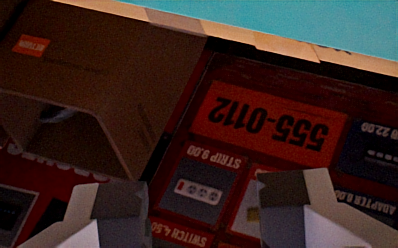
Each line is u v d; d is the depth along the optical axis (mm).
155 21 594
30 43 1773
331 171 1837
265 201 164
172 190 1872
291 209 162
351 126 1899
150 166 1927
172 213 1836
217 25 568
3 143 1945
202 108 1998
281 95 1986
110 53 1712
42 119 1876
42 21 1814
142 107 1782
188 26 582
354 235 149
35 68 1726
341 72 2041
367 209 1767
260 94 1996
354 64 541
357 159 1844
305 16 364
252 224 1788
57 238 155
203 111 1992
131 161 1779
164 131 1982
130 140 1759
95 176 1944
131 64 1708
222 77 2048
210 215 1818
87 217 163
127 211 165
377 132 1879
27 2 1901
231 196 1838
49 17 1818
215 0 381
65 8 1825
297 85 1996
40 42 1770
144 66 1759
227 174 1874
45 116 1869
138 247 164
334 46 372
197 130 1962
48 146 1926
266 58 2106
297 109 1952
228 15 386
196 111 1997
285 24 374
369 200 1779
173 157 1927
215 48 2160
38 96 1677
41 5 1846
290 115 1945
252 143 1914
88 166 1869
